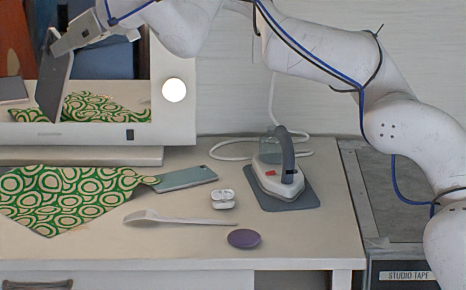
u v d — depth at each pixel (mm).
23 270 2144
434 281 2232
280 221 2281
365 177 2469
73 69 2471
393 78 1844
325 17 2571
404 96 1807
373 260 2210
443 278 1698
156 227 2252
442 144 1714
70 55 1980
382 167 2515
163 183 2408
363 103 1761
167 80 2488
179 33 1783
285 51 1759
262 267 2155
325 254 2166
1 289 2215
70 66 1996
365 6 2563
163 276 2214
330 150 2587
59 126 2523
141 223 2266
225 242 2202
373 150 2594
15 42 2443
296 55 1757
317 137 2650
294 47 1755
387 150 1738
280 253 2167
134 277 2213
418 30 2589
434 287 2238
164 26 1785
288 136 2336
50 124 2520
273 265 2154
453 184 1730
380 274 2222
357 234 2237
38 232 2228
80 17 1891
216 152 2570
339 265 2158
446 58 2617
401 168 2512
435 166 1732
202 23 1799
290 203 2341
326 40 1750
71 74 2475
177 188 2400
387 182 2449
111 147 2538
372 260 2210
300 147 2599
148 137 2539
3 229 2237
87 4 2415
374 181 2452
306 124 2670
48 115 2087
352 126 2676
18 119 2512
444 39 2599
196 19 1792
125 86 2489
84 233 2227
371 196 2389
